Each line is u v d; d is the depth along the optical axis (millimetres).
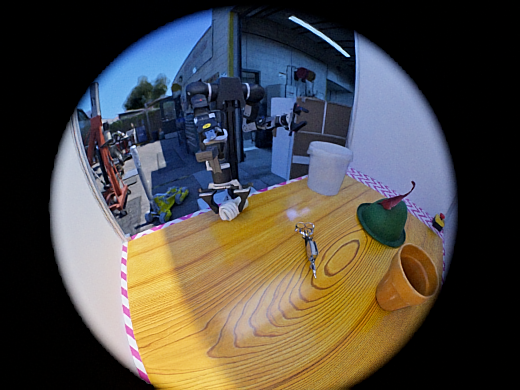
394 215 343
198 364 162
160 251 371
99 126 1066
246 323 239
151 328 202
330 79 3857
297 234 430
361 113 677
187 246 392
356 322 211
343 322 219
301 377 141
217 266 346
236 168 847
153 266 330
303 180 710
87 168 221
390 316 194
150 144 5985
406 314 178
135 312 221
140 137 6324
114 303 198
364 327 197
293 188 645
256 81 2859
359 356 147
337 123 1222
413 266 208
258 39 2075
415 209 518
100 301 155
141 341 171
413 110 376
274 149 1981
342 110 1127
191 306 260
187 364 158
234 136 733
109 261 260
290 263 352
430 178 430
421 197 512
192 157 3434
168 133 6316
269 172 2580
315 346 190
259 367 166
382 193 635
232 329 228
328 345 186
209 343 201
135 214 1664
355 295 263
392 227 353
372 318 207
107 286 205
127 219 1578
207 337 210
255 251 384
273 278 321
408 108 398
